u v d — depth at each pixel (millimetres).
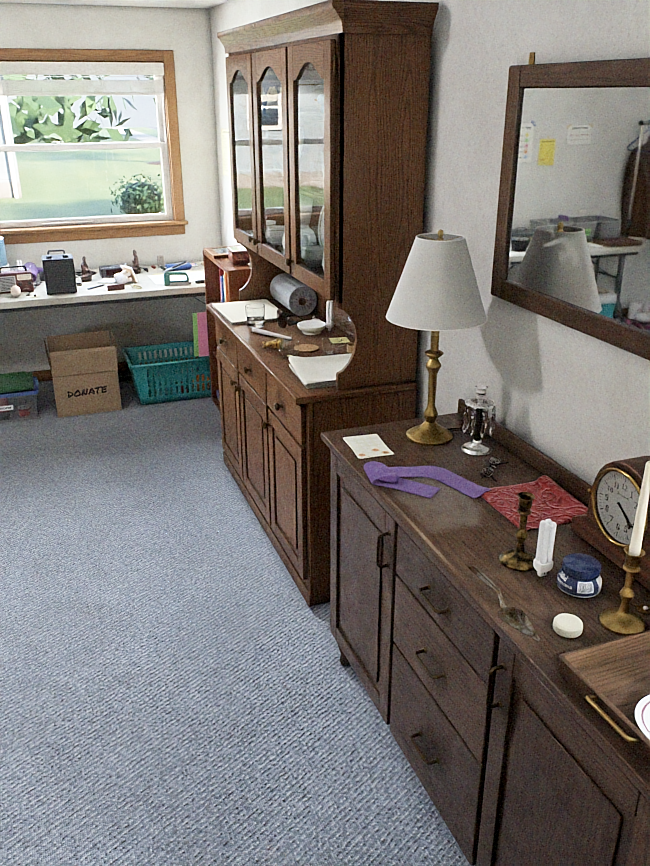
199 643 2848
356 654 2480
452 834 1941
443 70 2415
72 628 2931
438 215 2567
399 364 2801
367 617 2315
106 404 4910
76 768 2323
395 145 2501
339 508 2440
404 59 2411
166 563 3333
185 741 2418
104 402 4901
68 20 4723
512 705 1592
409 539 1941
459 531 1870
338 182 2485
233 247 4237
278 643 2846
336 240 2569
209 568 3297
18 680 2672
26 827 2137
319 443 2799
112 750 2386
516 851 1646
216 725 2478
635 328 1764
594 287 1877
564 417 2080
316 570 3000
